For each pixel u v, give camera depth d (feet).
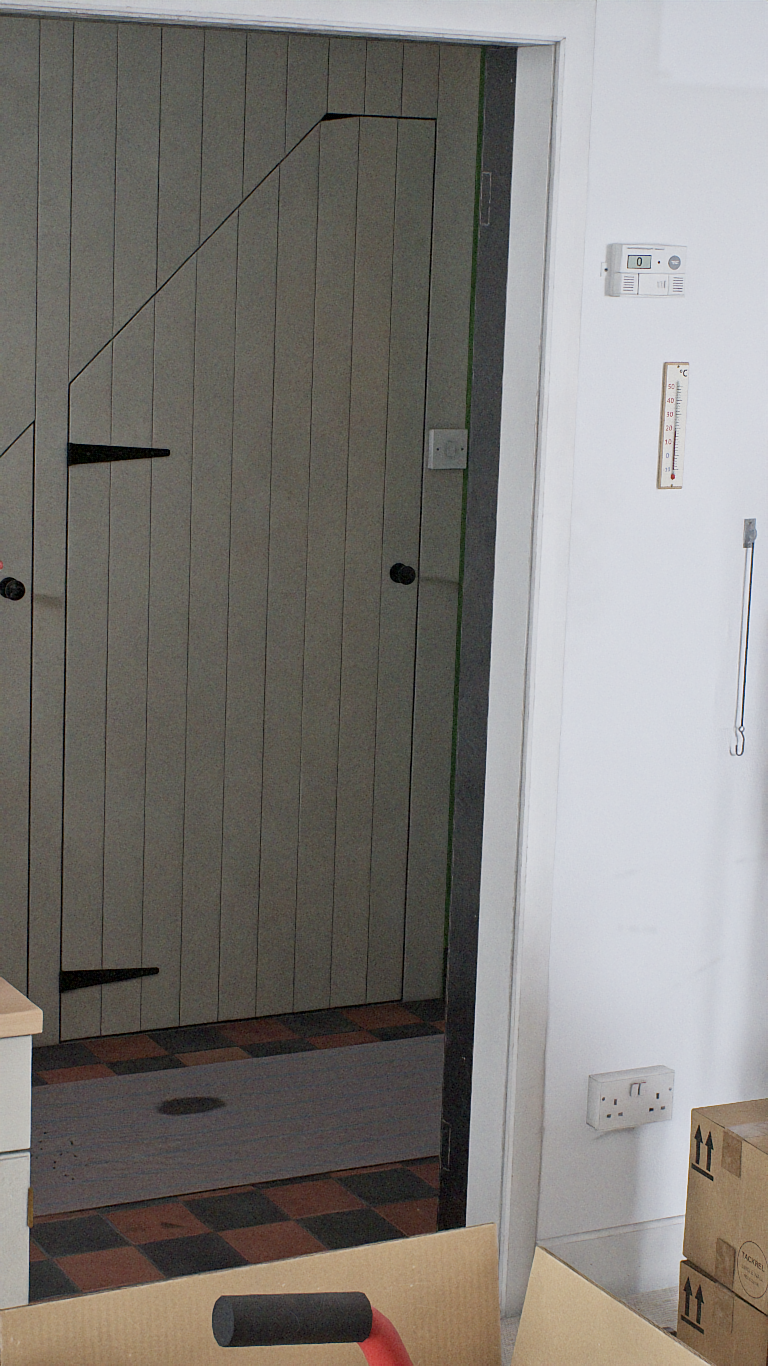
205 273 17.833
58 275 17.359
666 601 13.873
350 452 18.578
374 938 19.381
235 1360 7.193
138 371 17.738
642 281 13.332
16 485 17.486
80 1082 17.562
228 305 17.952
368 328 18.470
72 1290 14.307
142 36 17.331
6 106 16.996
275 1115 17.075
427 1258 7.471
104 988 18.443
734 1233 12.682
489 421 13.722
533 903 13.757
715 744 14.184
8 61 16.949
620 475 13.602
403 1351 5.436
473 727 14.044
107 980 18.430
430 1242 7.475
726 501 13.934
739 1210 12.633
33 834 17.987
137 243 17.571
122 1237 15.047
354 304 18.387
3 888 17.958
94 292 17.496
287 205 18.021
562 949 13.964
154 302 17.704
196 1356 7.137
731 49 13.451
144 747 18.253
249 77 17.728
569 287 13.200
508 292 13.481
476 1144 14.256
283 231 18.042
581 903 13.967
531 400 13.335
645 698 13.921
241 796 18.667
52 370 17.457
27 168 17.133
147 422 17.833
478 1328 7.556
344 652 18.841
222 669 18.421
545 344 13.218
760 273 13.776
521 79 13.257
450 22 12.635
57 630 17.802
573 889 13.928
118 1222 15.262
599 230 13.284
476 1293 7.550
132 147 17.436
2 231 17.132
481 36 12.787
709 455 13.833
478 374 13.798
